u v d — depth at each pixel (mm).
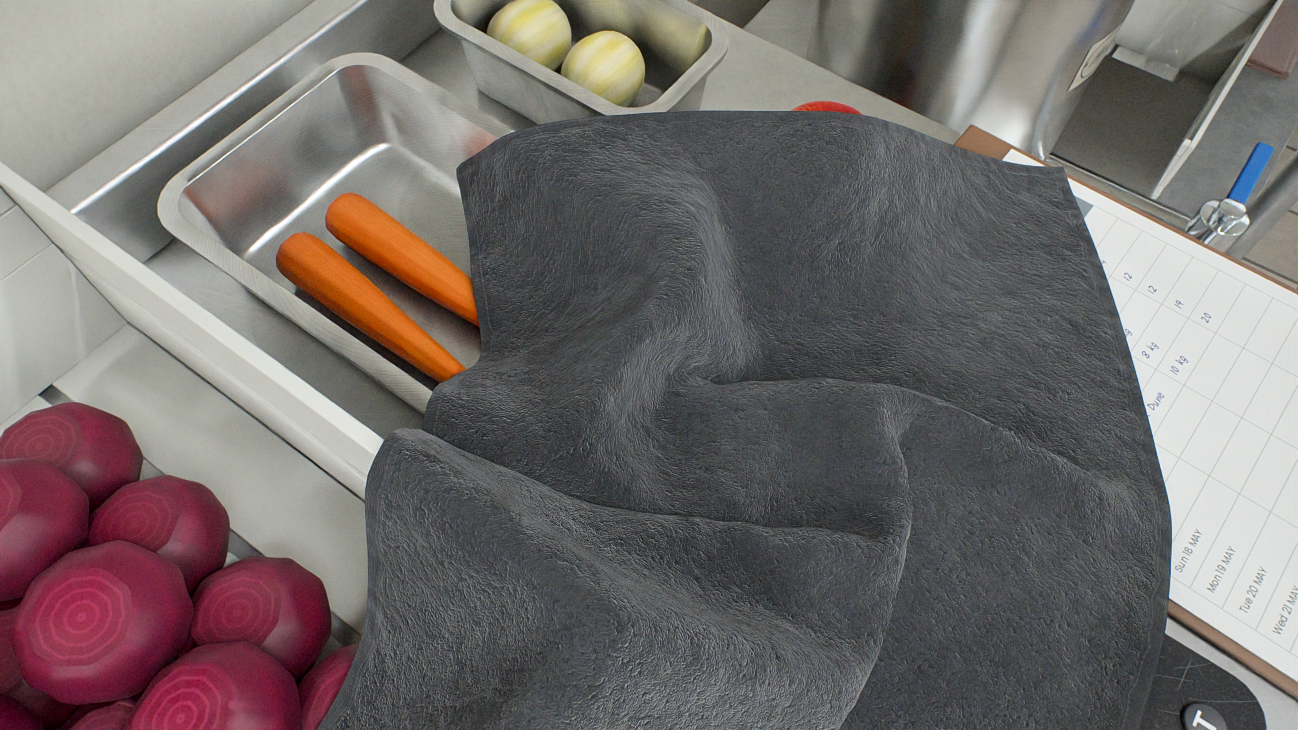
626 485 429
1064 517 449
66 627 350
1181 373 510
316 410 354
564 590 314
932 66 772
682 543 406
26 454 422
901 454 448
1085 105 1010
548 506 395
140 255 540
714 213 512
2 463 386
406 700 344
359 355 441
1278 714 426
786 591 408
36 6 477
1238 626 440
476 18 600
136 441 481
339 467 428
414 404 428
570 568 319
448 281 510
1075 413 492
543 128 506
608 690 305
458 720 314
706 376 489
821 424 456
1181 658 420
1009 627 421
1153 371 510
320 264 506
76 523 390
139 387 497
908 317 520
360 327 503
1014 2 705
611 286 483
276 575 396
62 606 352
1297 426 494
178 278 542
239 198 526
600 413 425
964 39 741
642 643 315
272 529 458
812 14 1082
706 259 472
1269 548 460
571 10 626
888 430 447
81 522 394
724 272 506
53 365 492
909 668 412
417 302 533
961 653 415
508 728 291
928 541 441
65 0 487
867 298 523
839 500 449
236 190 521
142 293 402
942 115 810
